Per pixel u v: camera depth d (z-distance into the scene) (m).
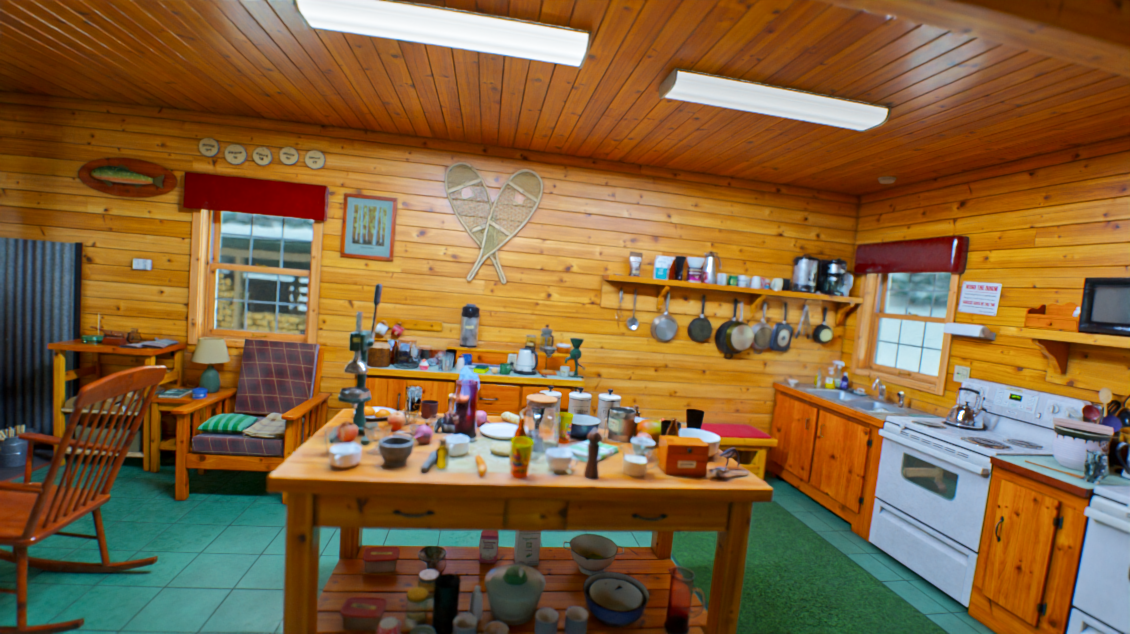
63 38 2.546
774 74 2.374
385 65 2.659
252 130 3.810
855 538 3.452
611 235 4.315
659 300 4.347
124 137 3.671
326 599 2.020
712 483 1.873
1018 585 2.363
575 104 3.009
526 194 4.130
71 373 3.484
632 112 3.059
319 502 1.669
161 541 2.658
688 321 4.487
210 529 2.837
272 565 2.558
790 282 4.612
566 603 2.146
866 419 3.487
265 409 3.686
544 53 2.216
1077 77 2.061
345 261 3.996
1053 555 2.241
